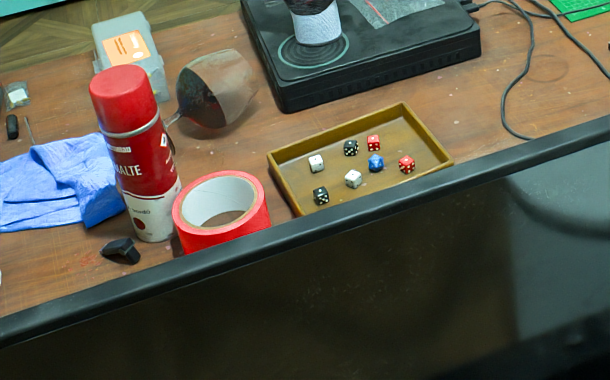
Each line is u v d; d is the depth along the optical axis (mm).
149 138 1075
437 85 1365
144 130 1066
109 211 1185
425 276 844
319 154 1248
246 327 793
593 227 898
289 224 784
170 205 1128
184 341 775
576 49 1411
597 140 849
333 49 1370
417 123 1251
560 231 884
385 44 1370
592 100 1305
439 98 1338
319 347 835
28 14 3139
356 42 1381
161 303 749
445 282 857
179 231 1091
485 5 1480
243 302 780
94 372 755
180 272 749
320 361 843
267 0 1506
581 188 868
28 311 729
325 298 812
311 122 1317
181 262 758
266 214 1122
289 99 1324
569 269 912
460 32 1385
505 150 839
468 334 900
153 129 1077
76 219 1186
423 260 835
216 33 1537
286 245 771
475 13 1520
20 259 1140
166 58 1487
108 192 1200
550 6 1519
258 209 1098
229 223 1082
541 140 847
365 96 1357
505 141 1247
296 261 782
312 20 1357
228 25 1555
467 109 1312
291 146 1233
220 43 1510
